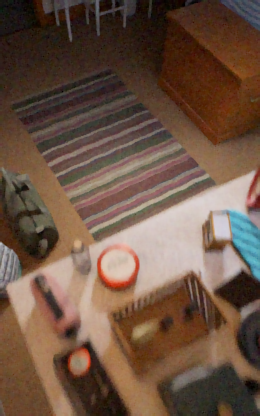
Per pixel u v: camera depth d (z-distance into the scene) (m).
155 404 0.424
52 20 2.575
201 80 1.784
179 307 0.483
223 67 1.587
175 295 0.492
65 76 2.284
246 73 1.497
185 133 1.992
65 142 1.968
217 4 1.794
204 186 1.787
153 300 0.492
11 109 2.127
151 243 0.539
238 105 1.685
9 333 1.422
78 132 2.008
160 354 0.451
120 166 1.868
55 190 1.798
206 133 1.956
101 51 2.420
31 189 1.537
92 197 1.766
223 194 0.585
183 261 0.522
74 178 1.832
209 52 1.599
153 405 0.423
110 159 1.896
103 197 1.764
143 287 0.502
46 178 1.840
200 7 1.782
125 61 2.356
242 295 0.431
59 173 1.851
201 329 0.466
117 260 0.486
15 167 1.884
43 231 1.424
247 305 0.443
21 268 1.550
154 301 0.488
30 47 2.462
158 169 1.852
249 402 0.309
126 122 2.043
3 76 2.297
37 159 1.911
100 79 2.255
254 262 0.509
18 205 1.453
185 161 1.878
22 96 2.189
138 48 2.430
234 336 0.464
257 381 0.369
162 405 0.423
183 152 1.912
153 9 2.627
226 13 1.748
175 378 0.416
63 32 2.552
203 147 1.933
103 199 1.758
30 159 1.912
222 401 0.309
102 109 2.106
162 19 2.616
